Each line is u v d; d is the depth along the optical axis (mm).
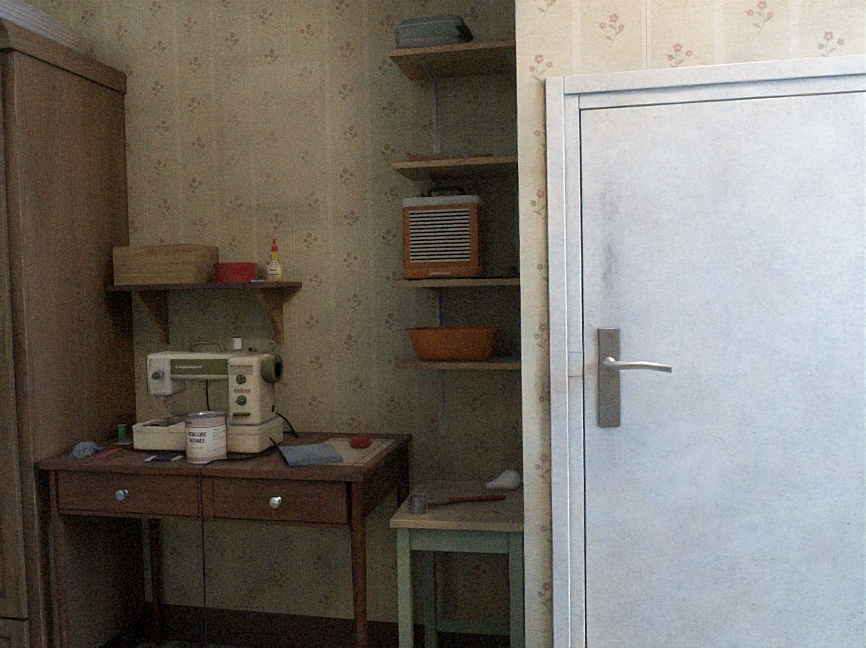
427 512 1944
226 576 2522
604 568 1486
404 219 2117
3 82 2035
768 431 1407
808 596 1406
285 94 2388
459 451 2326
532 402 1499
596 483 1481
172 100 2474
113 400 2437
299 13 2364
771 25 1368
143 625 2601
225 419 2045
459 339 2082
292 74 2379
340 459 1973
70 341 2238
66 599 2087
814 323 1380
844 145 1354
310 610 2462
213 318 2482
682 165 1416
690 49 1401
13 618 2113
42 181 2128
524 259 1488
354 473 1855
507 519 1874
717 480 1432
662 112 1418
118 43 2506
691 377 1432
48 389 2144
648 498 1461
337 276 2382
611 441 1471
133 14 2489
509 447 2292
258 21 2395
